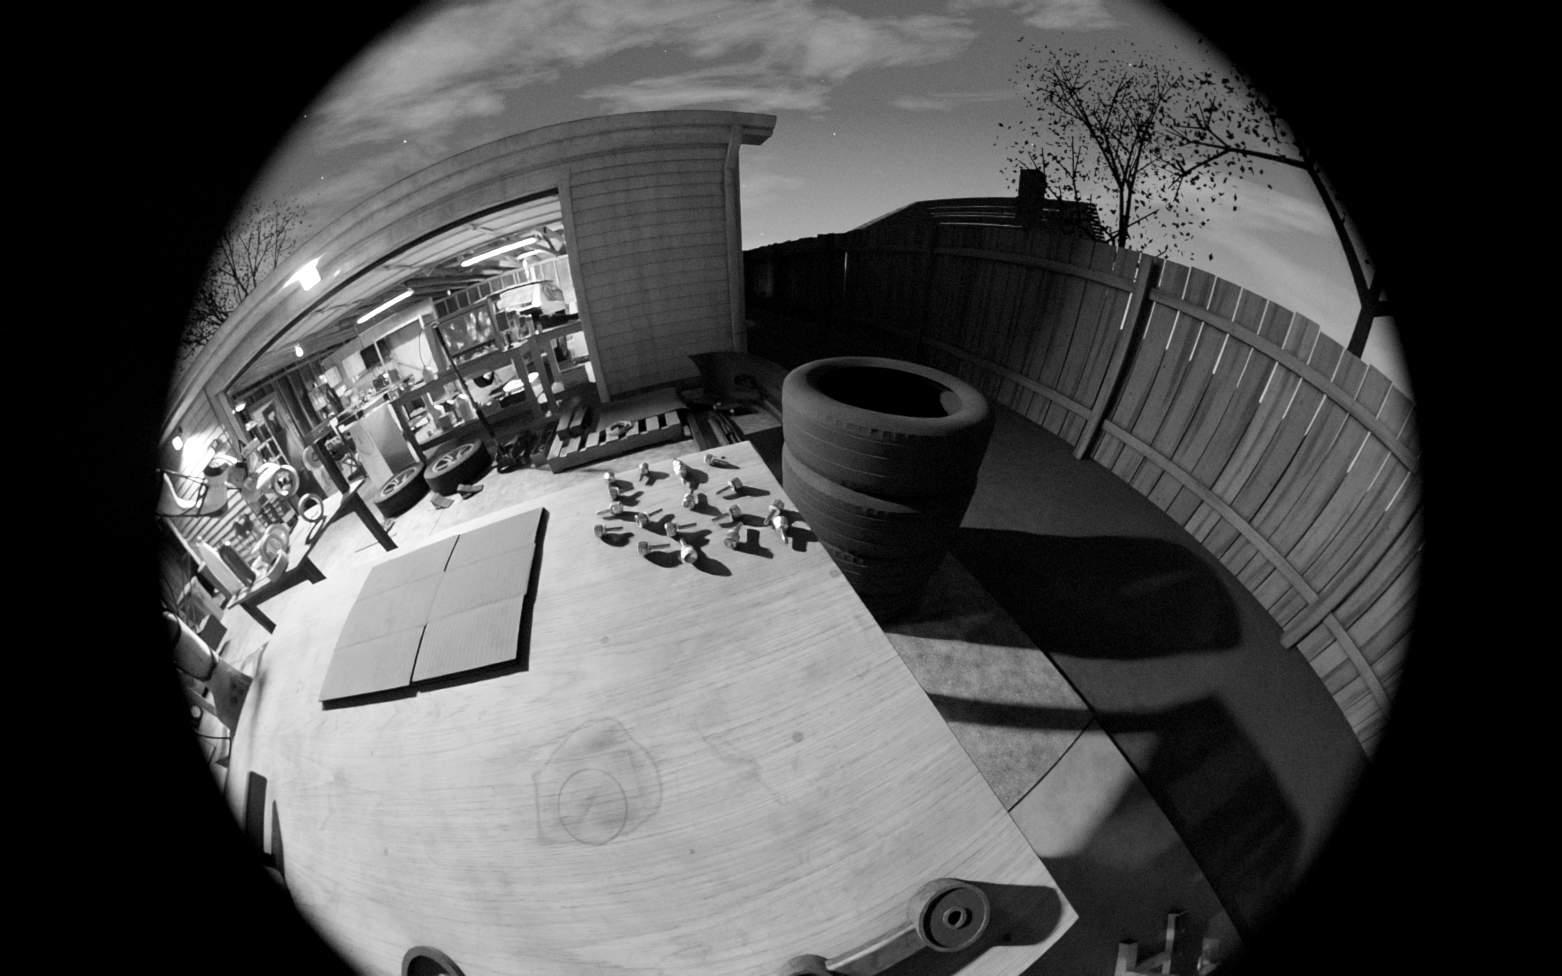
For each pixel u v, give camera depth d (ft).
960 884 0.382
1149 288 3.948
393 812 0.319
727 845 0.539
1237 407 2.989
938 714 0.786
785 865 0.506
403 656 0.730
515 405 8.792
